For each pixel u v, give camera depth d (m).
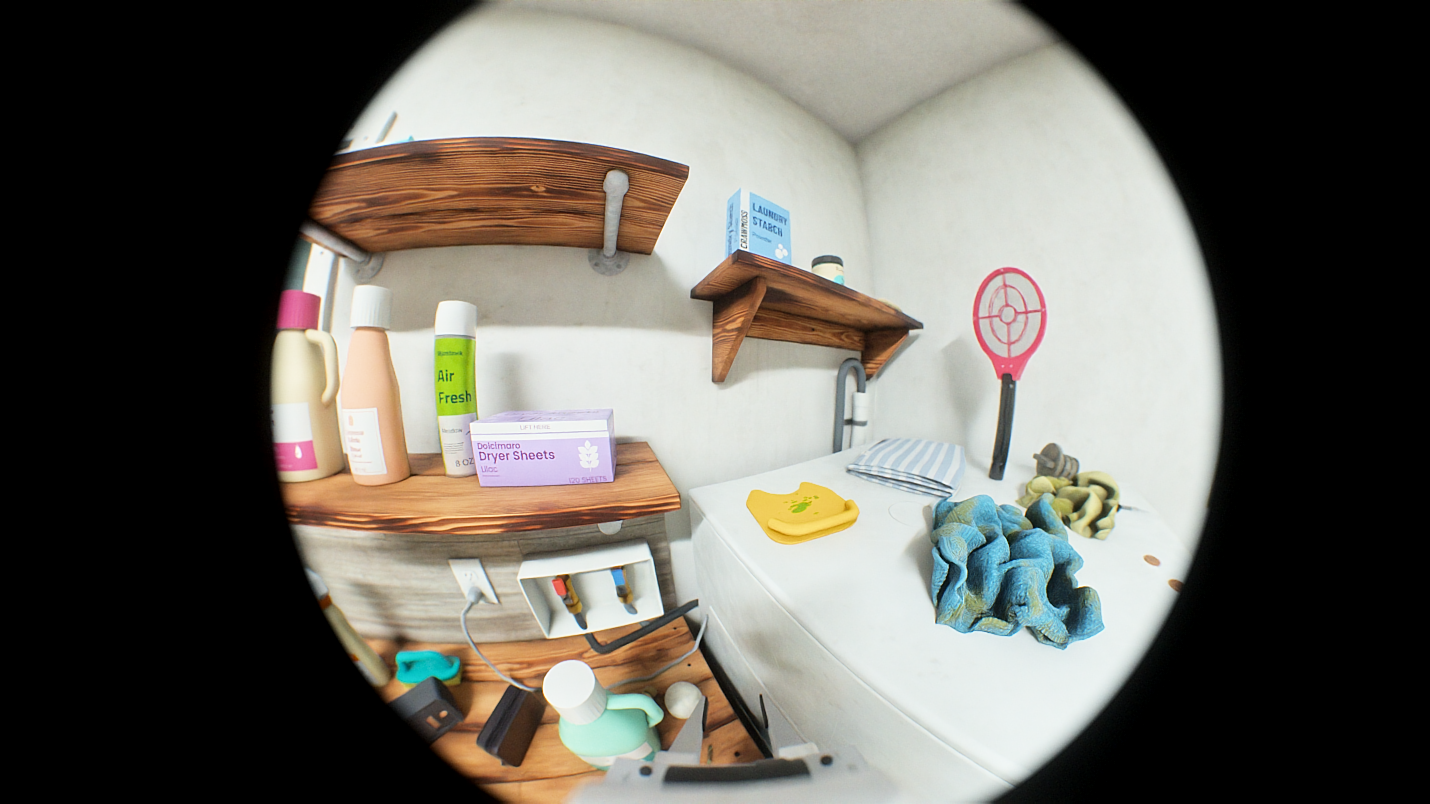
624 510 0.217
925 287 0.659
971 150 0.408
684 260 0.460
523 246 0.298
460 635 0.198
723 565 0.303
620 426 0.421
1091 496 0.152
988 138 0.348
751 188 0.526
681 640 0.390
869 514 0.325
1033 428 0.407
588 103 0.288
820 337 0.649
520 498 0.186
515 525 0.159
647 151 0.383
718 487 0.433
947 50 0.231
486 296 0.275
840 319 0.626
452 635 0.186
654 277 0.433
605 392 0.404
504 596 0.275
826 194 0.675
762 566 0.233
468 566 0.240
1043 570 0.105
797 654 0.166
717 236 0.492
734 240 0.403
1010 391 0.340
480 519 0.140
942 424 0.640
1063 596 0.081
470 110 0.154
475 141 0.096
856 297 0.443
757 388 0.574
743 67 0.452
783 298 0.471
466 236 0.215
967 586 0.145
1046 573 0.103
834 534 0.285
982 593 0.123
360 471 0.087
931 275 0.635
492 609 0.255
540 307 0.330
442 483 0.164
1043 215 0.307
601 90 0.292
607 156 0.174
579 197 0.225
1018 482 0.327
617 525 0.224
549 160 0.153
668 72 0.356
